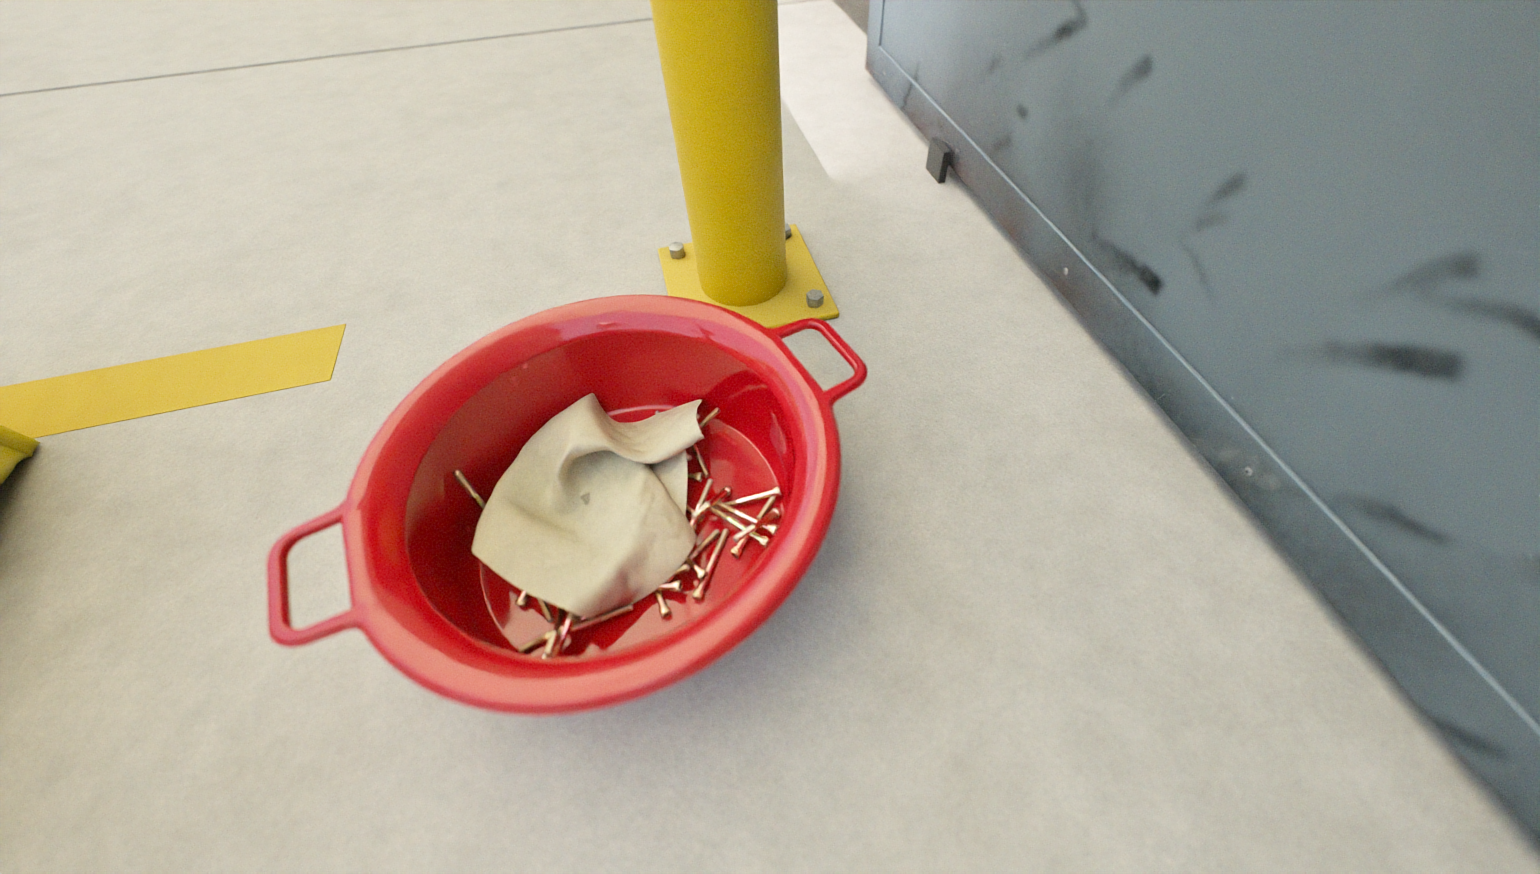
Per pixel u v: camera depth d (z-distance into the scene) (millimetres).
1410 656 430
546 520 539
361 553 407
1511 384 347
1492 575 376
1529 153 319
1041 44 662
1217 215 503
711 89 530
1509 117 323
